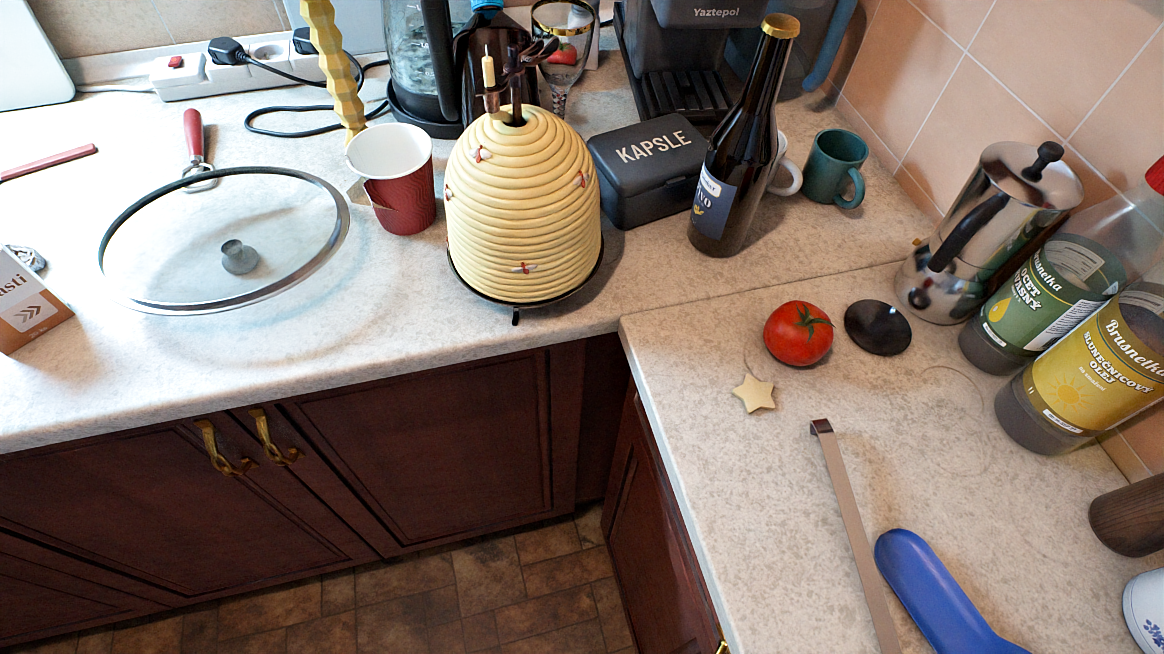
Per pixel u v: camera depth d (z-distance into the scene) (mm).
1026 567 473
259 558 997
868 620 446
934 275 578
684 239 669
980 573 469
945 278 572
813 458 522
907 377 575
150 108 771
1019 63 550
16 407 518
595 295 618
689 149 652
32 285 531
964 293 569
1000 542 484
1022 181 475
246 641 1152
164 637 1148
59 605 945
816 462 520
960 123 631
